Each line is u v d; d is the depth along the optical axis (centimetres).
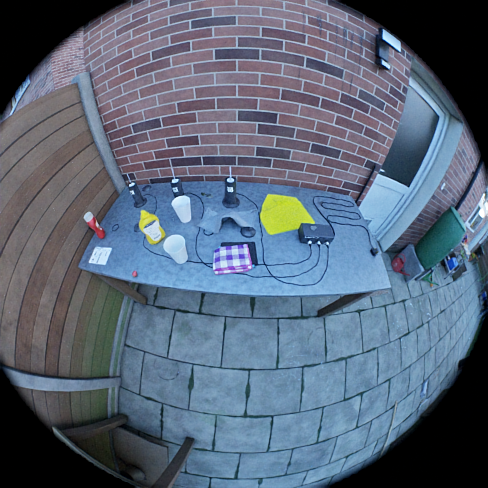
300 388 86.9
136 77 46.1
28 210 31.8
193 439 56.5
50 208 46.7
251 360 105.7
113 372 80.8
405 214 118.4
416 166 77.0
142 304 130.7
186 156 93.8
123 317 113.2
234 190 81.8
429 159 60.8
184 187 101.7
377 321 111.0
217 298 138.0
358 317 117.8
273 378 95.2
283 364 101.9
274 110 66.2
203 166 99.9
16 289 22.6
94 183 78.9
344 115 58.2
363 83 36.8
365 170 83.2
